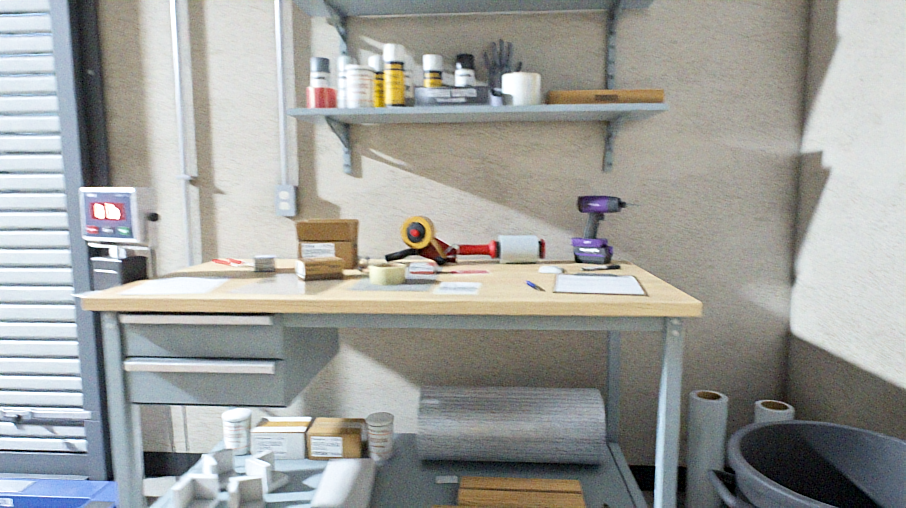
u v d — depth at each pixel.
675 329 1.401
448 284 1.612
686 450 2.221
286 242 2.234
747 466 1.190
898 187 1.567
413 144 2.155
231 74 2.172
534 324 1.434
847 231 1.791
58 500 2.100
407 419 2.285
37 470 2.354
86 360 2.264
